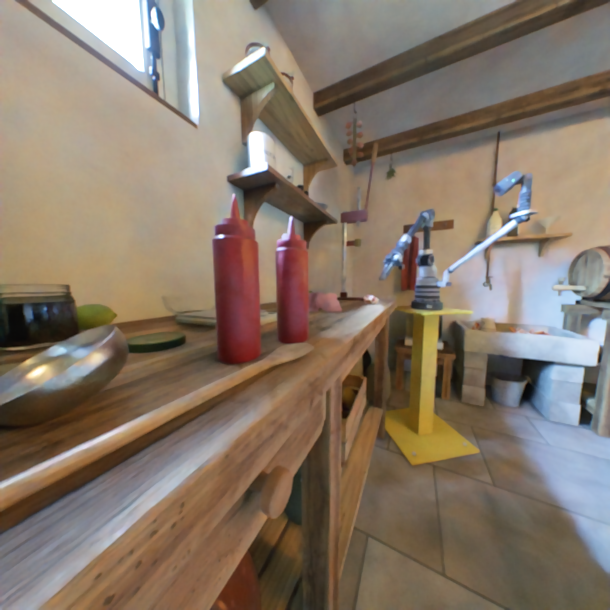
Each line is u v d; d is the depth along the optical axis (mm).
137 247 551
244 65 705
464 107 1496
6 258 376
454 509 876
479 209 1860
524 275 1767
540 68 1225
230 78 747
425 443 1220
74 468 102
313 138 1056
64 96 429
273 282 1086
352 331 418
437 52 1066
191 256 685
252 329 254
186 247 669
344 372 502
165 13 664
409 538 776
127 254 533
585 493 942
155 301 595
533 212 747
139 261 557
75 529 82
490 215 1830
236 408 161
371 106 1487
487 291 1887
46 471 96
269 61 692
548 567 697
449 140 1842
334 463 431
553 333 1627
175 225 635
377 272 2302
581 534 789
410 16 986
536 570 690
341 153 1929
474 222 1884
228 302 239
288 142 1086
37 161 402
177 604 144
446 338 2064
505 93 1386
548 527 811
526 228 1735
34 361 171
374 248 2293
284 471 202
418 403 1275
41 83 402
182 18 676
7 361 258
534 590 645
